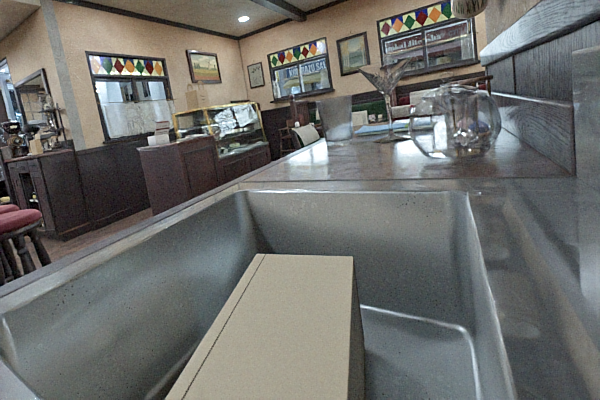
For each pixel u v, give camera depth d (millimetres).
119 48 3709
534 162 345
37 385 223
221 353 210
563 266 159
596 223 196
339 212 371
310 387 173
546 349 114
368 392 267
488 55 811
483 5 708
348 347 196
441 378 268
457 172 357
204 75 4985
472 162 389
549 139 336
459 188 302
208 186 2762
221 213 414
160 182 2705
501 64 725
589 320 124
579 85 256
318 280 273
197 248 371
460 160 409
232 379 188
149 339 305
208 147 2791
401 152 530
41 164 2927
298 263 308
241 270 443
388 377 277
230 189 469
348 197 361
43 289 235
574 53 260
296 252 418
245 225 453
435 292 326
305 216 399
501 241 193
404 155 501
